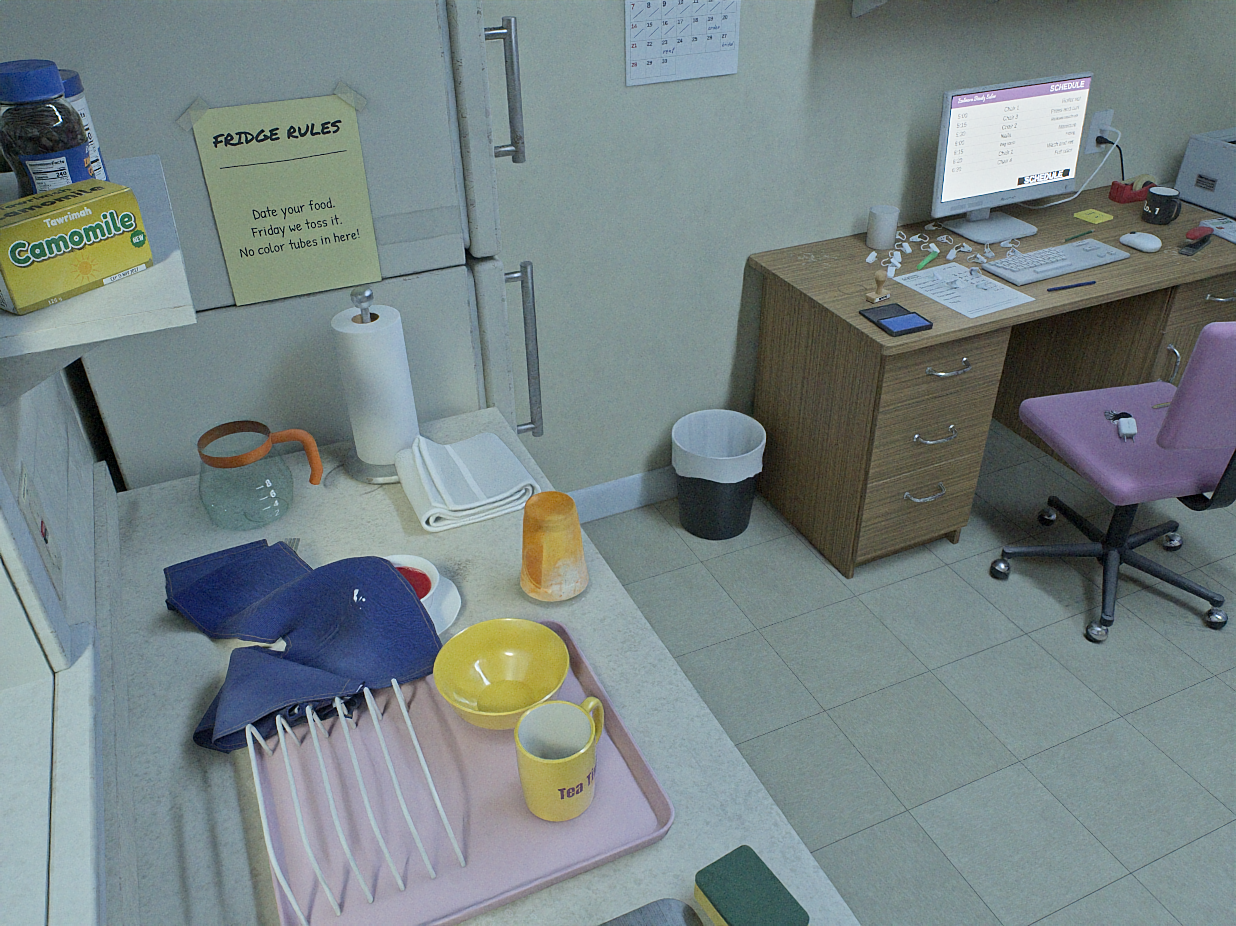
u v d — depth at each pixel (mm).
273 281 1474
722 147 2531
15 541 851
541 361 2627
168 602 1242
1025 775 2164
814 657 2471
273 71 1336
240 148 1364
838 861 1994
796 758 2211
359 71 1380
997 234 2791
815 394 2641
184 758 1083
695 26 2335
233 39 1297
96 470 1452
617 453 2892
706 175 2553
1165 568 2573
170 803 1034
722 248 2686
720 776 1054
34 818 793
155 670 1195
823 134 2638
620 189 2471
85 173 1020
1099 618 2576
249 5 1286
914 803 2107
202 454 1372
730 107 2484
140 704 1150
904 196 2857
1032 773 2168
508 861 968
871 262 2663
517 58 1497
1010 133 2673
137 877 961
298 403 1590
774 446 2914
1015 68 2793
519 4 2149
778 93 2520
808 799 2119
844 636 2532
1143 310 2763
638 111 2387
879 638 2525
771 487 2992
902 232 2852
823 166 2689
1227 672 2411
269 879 959
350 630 1192
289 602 1217
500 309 1657
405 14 1368
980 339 2425
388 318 1453
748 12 2377
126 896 896
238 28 1293
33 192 1001
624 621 1257
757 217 2683
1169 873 1963
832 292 2509
